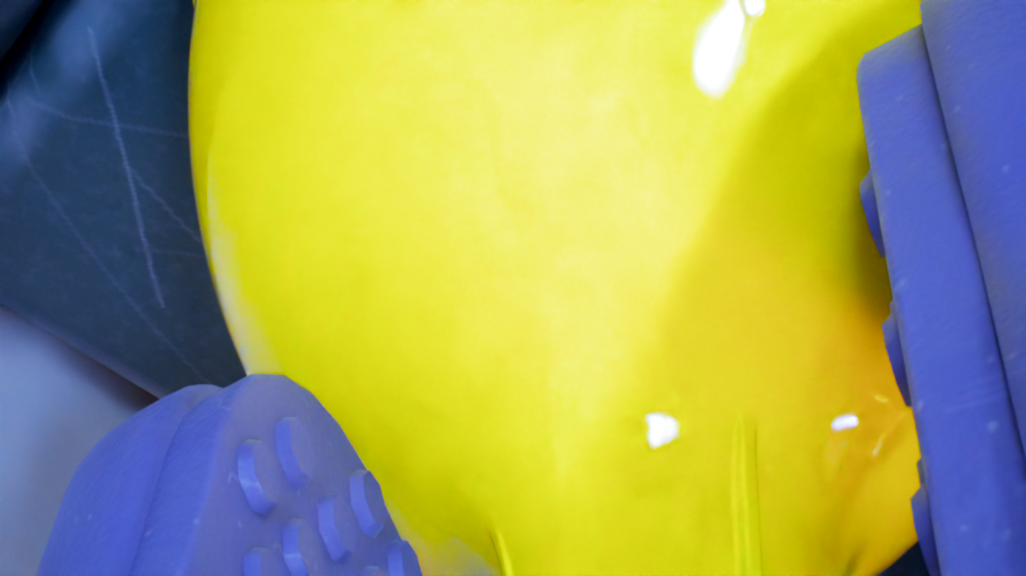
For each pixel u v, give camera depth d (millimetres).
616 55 88
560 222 89
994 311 61
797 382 91
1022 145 67
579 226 89
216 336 145
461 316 92
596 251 89
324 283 96
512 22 88
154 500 84
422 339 93
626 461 89
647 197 88
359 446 100
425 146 91
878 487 97
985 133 68
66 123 130
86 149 132
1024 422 57
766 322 90
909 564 166
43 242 138
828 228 89
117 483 85
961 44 73
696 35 87
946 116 71
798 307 90
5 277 140
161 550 80
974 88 71
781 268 89
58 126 130
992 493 56
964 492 57
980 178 67
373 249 93
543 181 89
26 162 133
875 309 92
